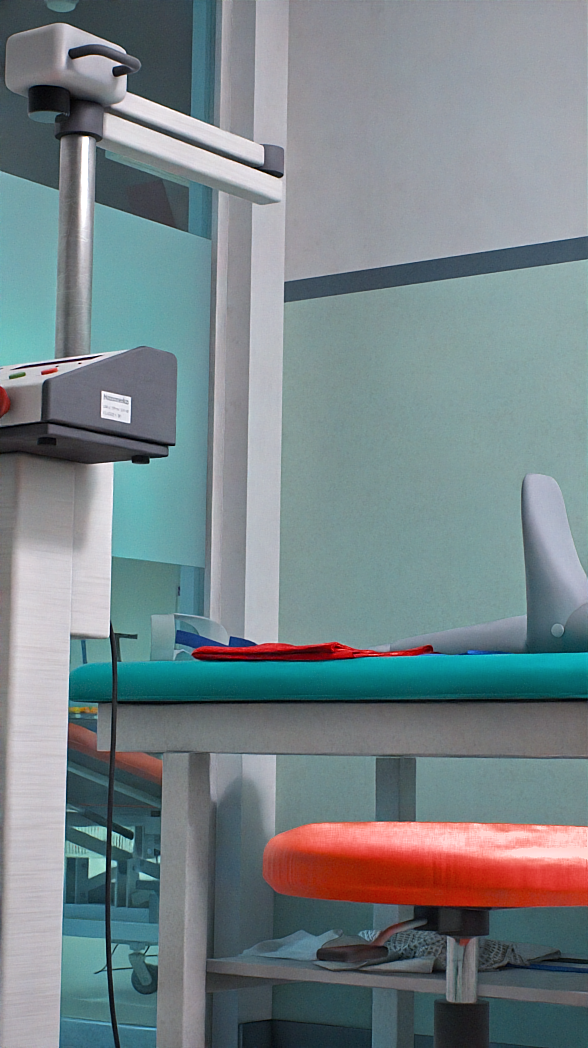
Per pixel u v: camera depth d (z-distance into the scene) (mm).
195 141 2817
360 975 2873
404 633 3714
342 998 3717
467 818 3602
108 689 3074
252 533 3832
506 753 2723
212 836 3782
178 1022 2984
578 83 3613
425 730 2799
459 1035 1875
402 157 3816
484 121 3719
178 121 2781
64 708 2501
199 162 2809
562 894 1751
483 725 2747
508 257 3662
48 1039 2450
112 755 2618
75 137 2627
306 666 2878
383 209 3830
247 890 3766
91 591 2565
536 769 3532
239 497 3834
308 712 2915
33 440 2386
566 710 2678
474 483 3659
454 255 3729
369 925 3698
